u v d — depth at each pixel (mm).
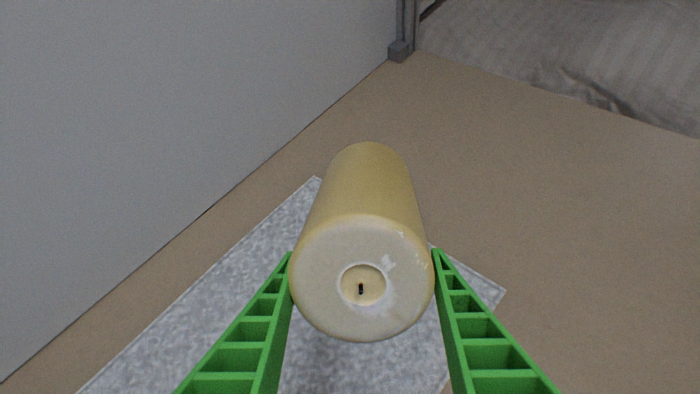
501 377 128
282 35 743
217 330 626
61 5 467
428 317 613
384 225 164
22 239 543
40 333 621
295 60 796
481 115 890
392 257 166
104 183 598
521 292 630
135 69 563
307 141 881
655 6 1328
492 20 1664
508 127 860
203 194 758
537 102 902
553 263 657
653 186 736
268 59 741
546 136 835
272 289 177
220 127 722
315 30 803
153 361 604
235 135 758
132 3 524
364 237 164
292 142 883
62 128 523
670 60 1186
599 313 601
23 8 442
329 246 166
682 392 529
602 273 640
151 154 638
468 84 960
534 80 1407
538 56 1439
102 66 528
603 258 655
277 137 851
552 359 566
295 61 797
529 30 1575
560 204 727
